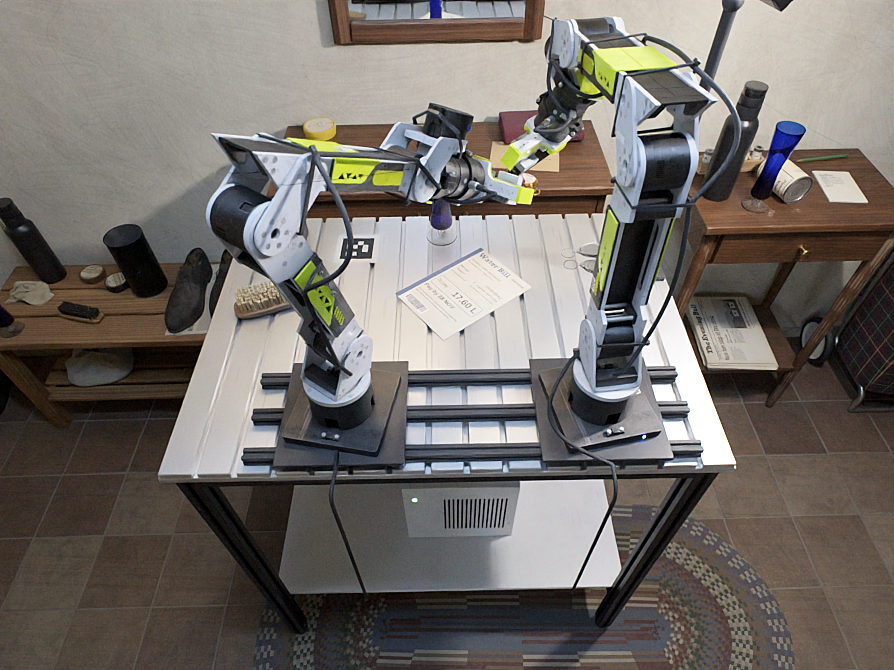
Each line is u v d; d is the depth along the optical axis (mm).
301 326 739
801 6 1321
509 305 1057
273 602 1315
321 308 658
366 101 1463
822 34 1369
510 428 884
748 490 1779
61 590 1601
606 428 835
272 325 1045
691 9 1320
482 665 1467
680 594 1575
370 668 1465
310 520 1487
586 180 1311
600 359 825
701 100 537
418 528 1414
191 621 1546
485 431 881
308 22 1319
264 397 926
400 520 1485
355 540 1452
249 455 834
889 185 1459
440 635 1514
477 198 801
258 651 1491
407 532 1464
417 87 1439
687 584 1593
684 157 577
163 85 1419
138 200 1667
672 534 1057
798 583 1597
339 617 1543
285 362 973
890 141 1587
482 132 1452
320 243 1195
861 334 1861
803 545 1667
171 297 1630
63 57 1363
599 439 823
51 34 1324
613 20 727
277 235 553
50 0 1271
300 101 1458
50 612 1563
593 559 1416
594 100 796
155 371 1914
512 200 815
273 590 1253
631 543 1669
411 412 881
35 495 1788
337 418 812
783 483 1794
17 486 1808
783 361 1832
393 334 1013
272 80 1417
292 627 1467
